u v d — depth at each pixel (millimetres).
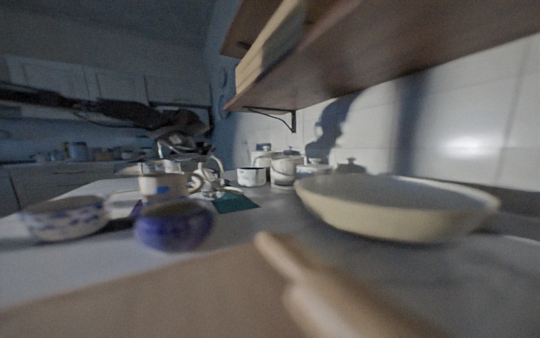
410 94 340
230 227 280
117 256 208
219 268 166
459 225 164
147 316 120
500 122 250
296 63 283
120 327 113
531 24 197
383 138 394
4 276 177
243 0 383
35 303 131
